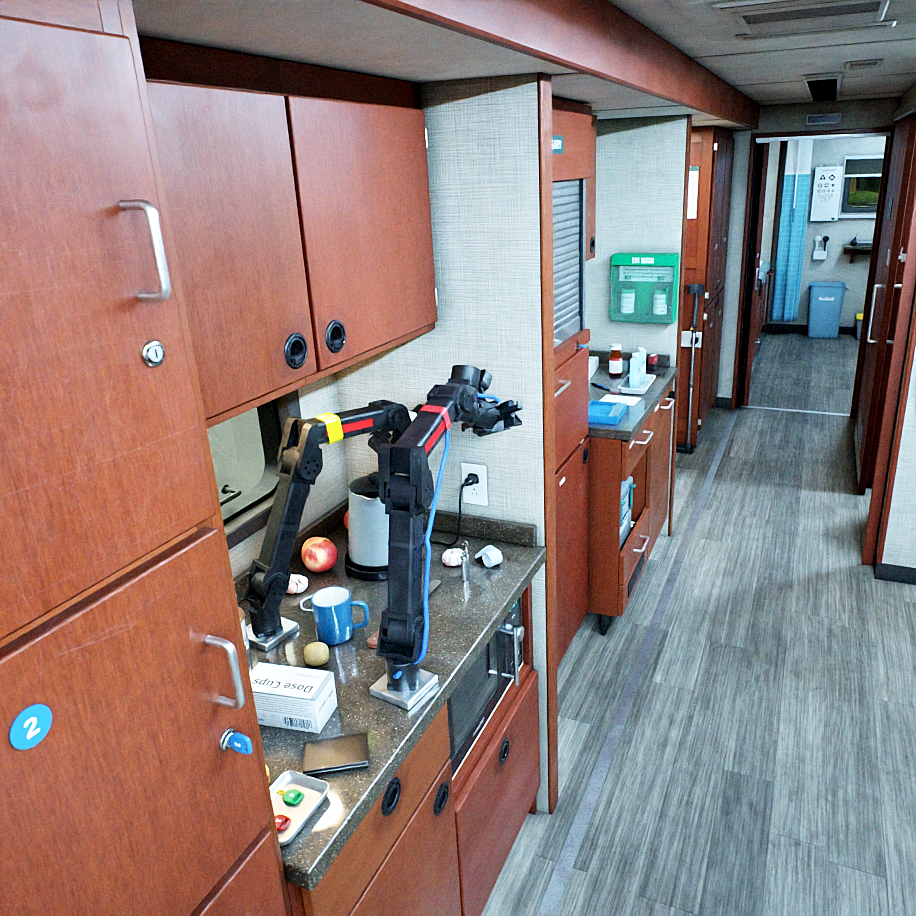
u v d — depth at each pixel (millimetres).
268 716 1330
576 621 2896
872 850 2080
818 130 4994
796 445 5003
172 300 758
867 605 3206
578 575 2854
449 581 1783
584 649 2987
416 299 1708
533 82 1573
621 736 2528
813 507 4115
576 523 2753
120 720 750
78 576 689
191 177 1071
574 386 2554
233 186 1148
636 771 2380
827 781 2315
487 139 1650
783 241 7726
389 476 1341
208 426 1179
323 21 953
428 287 1755
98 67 657
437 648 1536
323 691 1323
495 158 1657
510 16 1151
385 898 1333
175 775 828
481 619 1629
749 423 5449
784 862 2055
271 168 1222
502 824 1898
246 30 994
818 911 1919
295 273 1305
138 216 710
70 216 646
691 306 4734
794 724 2552
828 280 7923
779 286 7877
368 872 1265
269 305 1251
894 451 3196
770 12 1551
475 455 1930
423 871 1474
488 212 1704
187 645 825
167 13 874
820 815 2197
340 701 1393
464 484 1887
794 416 5560
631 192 3381
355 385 2006
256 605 1557
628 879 2024
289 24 964
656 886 2001
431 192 1742
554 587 2017
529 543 1929
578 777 2366
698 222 4550
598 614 3215
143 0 806
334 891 1168
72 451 671
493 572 1815
